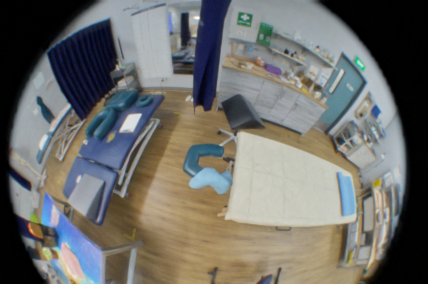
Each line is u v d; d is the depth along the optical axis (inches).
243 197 29.57
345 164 72.47
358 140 49.45
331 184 32.00
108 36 33.12
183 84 87.35
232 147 69.38
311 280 32.30
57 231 15.00
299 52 38.44
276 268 40.61
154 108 56.17
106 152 43.07
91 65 39.22
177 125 74.87
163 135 70.96
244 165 33.47
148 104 56.19
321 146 77.66
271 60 53.11
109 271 33.56
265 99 63.12
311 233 47.67
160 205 53.43
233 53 49.69
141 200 53.61
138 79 83.78
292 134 78.96
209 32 21.59
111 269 34.54
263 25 31.73
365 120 39.98
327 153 75.04
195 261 43.18
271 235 48.88
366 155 50.50
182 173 61.03
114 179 38.92
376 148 39.36
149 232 47.37
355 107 41.26
